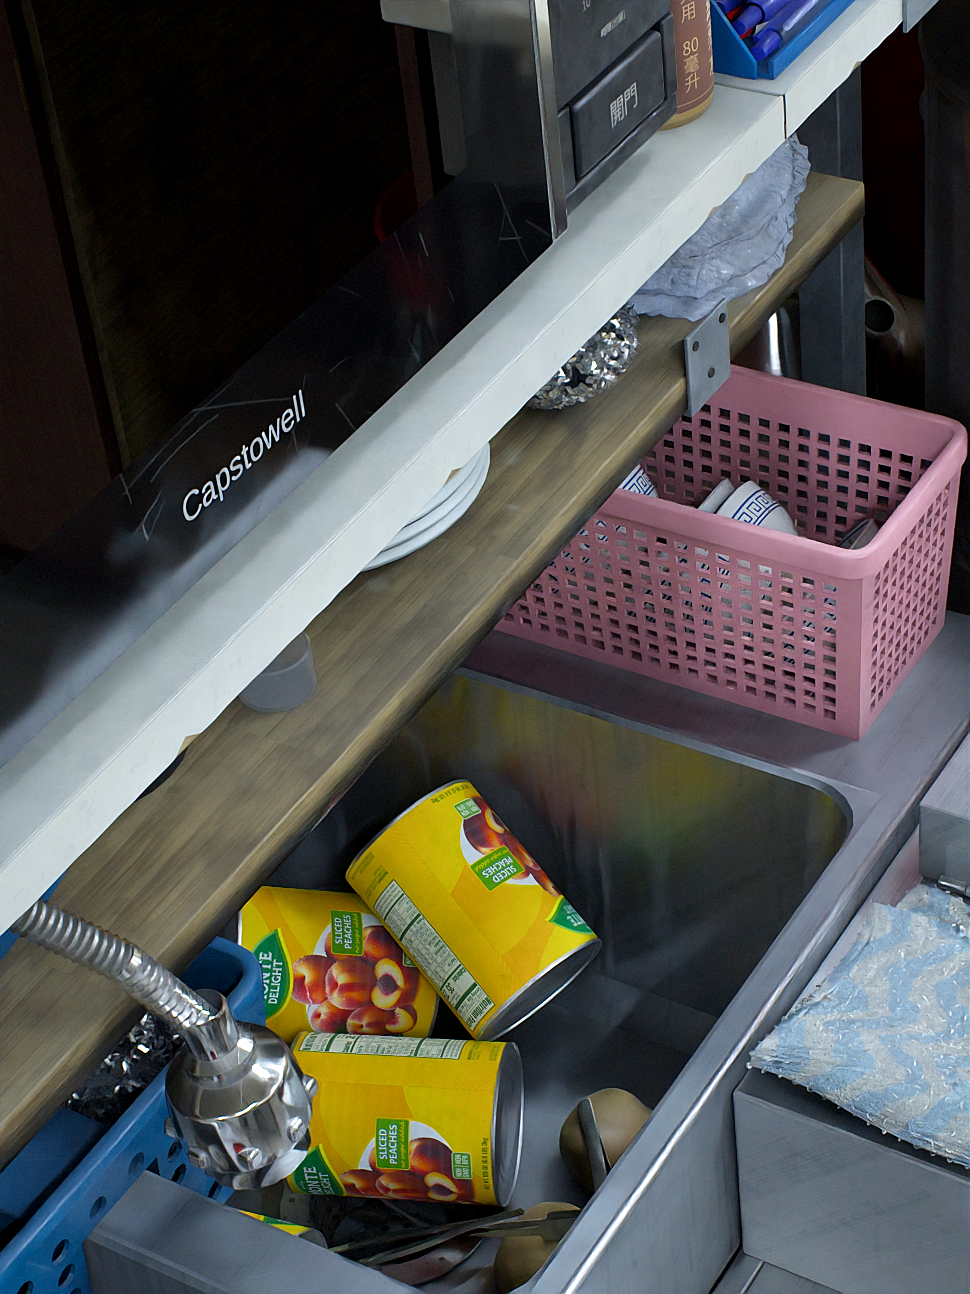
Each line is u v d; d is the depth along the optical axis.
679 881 1.322
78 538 0.693
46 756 0.715
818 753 1.250
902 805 1.218
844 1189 1.111
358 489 0.793
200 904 0.898
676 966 1.358
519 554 1.023
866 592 1.196
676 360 1.108
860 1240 1.126
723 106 0.946
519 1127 1.343
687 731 1.270
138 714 0.725
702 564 1.262
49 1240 1.051
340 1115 1.288
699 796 1.282
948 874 1.185
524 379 0.844
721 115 0.941
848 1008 1.123
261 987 1.127
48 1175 1.099
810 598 1.236
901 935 1.151
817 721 1.260
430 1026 1.368
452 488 1.004
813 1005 1.123
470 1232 1.312
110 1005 0.868
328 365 0.770
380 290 0.782
